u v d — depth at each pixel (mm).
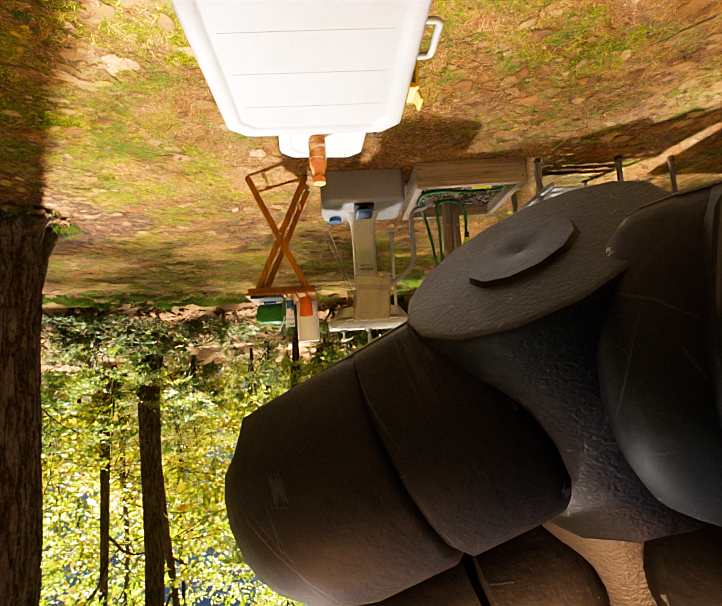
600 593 58
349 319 2439
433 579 60
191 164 2401
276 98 1020
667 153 2642
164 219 3206
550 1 1438
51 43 1491
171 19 1411
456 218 2981
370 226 2721
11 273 2849
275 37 831
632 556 55
